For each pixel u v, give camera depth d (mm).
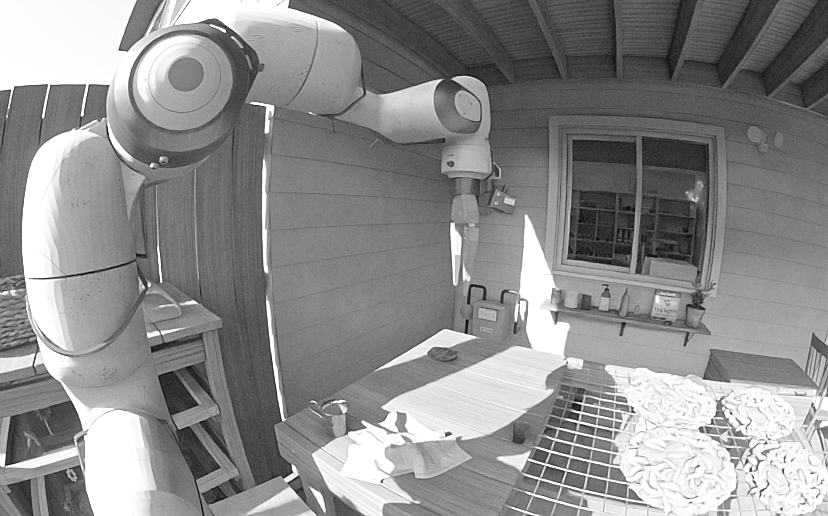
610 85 1717
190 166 205
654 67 1473
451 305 2629
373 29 1438
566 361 1087
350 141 1465
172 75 130
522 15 1420
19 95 310
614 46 1425
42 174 113
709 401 585
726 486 299
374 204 1678
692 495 329
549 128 2024
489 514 462
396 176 1804
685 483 356
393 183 1787
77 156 132
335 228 1471
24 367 232
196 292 965
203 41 142
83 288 144
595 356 2059
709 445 406
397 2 1403
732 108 1214
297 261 1305
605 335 2001
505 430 718
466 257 517
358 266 1636
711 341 1527
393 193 1796
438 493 522
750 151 1198
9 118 304
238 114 186
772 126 1029
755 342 1301
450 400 863
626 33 1310
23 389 230
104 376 160
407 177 1895
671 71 1364
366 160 1574
